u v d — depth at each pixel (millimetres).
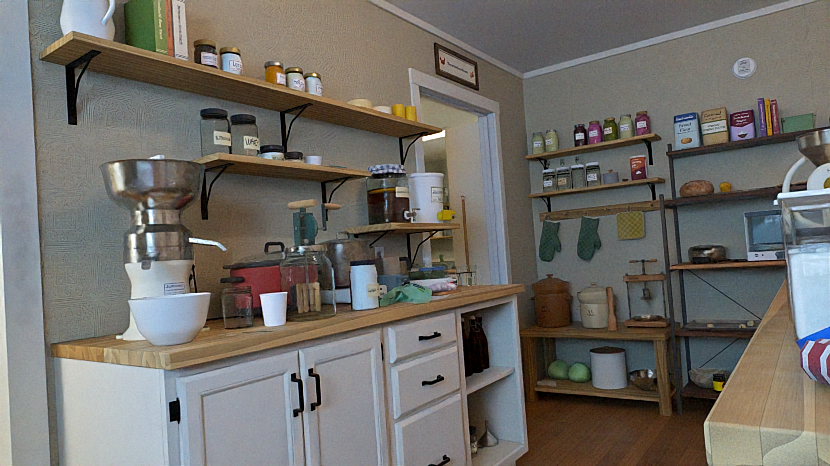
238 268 1852
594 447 2897
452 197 4334
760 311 3433
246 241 2119
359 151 2695
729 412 527
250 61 2202
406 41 3094
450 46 3483
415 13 3116
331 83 2572
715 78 3558
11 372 1465
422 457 1935
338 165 2567
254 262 1847
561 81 4156
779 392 580
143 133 1822
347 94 2657
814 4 3252
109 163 1478
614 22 3449
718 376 3231
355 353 1706
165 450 1225
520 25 3390
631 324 3609
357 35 2752
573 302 4127
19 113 1527
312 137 2446
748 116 3331
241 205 2113
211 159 1816
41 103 1585
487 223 3928
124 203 1511
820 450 456
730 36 3506
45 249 1564
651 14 3368
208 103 2031
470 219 4242
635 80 3846
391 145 2907
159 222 1537
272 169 2058
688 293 3669
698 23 3565
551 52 3901
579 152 4012
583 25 3461
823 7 3228
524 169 4243
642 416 3348
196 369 1290
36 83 1579
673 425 3148
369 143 2762
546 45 3759
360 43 2766
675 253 3712
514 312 2644
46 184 1579
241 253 2095
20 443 1468
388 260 2487
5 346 1463
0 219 1472
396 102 2973
